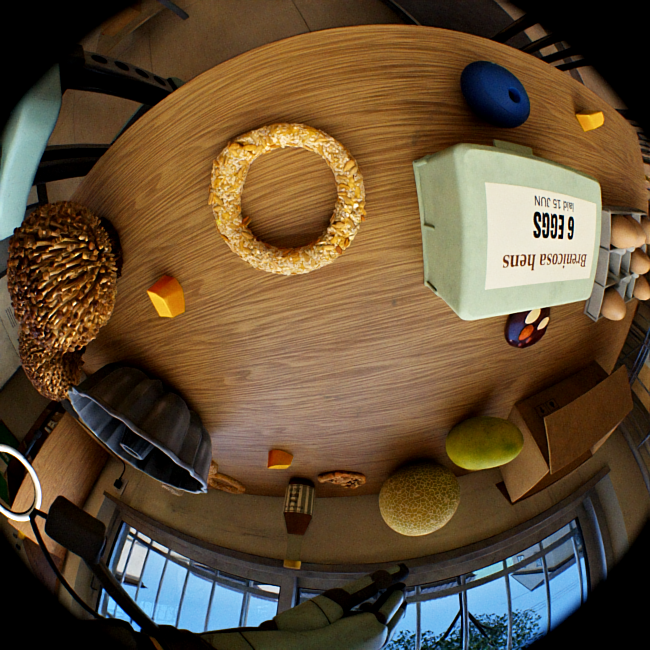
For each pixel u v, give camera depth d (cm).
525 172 6.7
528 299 10.6
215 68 8.2
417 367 22.4
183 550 40.5
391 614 5.5
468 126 10.1
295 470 37.4
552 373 22.3
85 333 12.7
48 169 18.8
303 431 29.6
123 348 24.4
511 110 6.1
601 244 10.6
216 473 43.2
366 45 7.2
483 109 7.4
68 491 37.0
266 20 29.0
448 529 31.2
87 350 25.9
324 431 29.3
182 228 16.1
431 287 16.0
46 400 83.2
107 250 13.2
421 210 14.2
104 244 12.2
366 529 37.8
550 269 9.2
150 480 58.9
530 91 5.6
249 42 38.0
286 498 35.7
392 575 8.8
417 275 17.4
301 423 28.6
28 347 12.9
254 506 48.6
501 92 5.4
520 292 10.4
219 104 10.4
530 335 17.5
